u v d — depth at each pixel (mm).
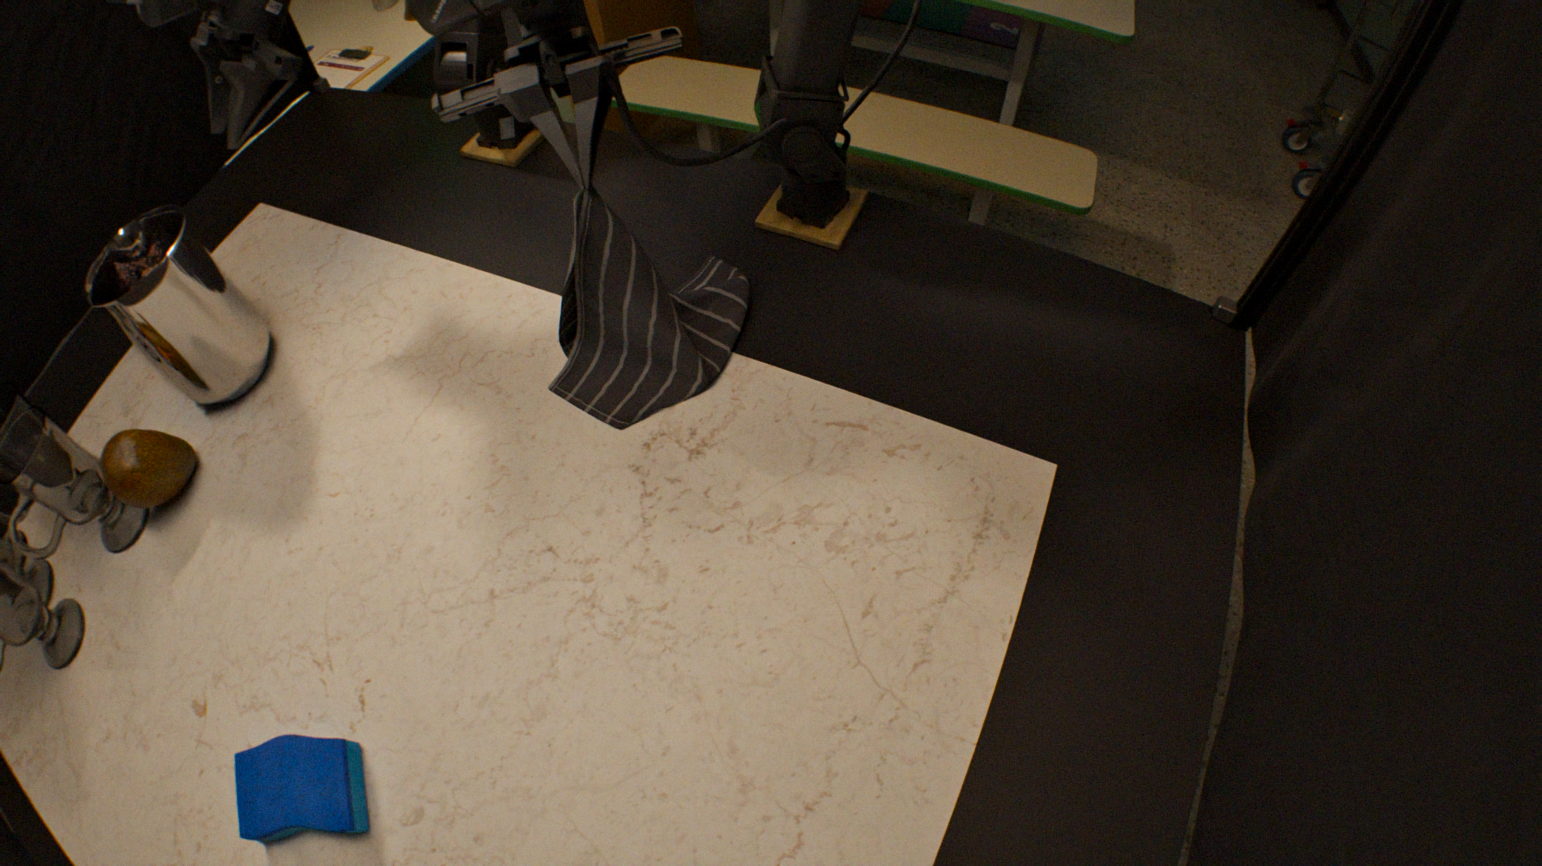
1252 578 461
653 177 711
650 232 666
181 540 491
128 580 469
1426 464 292
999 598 475
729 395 565
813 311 611
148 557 481
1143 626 461
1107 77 2366
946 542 498
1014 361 583
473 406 562
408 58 1185
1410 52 332
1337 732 285
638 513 512
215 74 424
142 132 642
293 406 564
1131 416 554
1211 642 452
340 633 457
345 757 389
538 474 528
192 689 425
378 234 681
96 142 581
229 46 399
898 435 545
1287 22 2865
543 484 524
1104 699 436
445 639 459
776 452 538
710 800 407
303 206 718
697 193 696
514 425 552
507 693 440
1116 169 2053
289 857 368
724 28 2507
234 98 411
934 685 445
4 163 465
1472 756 184
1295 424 471
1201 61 2503
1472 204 281
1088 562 488
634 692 443
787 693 444
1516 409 226
